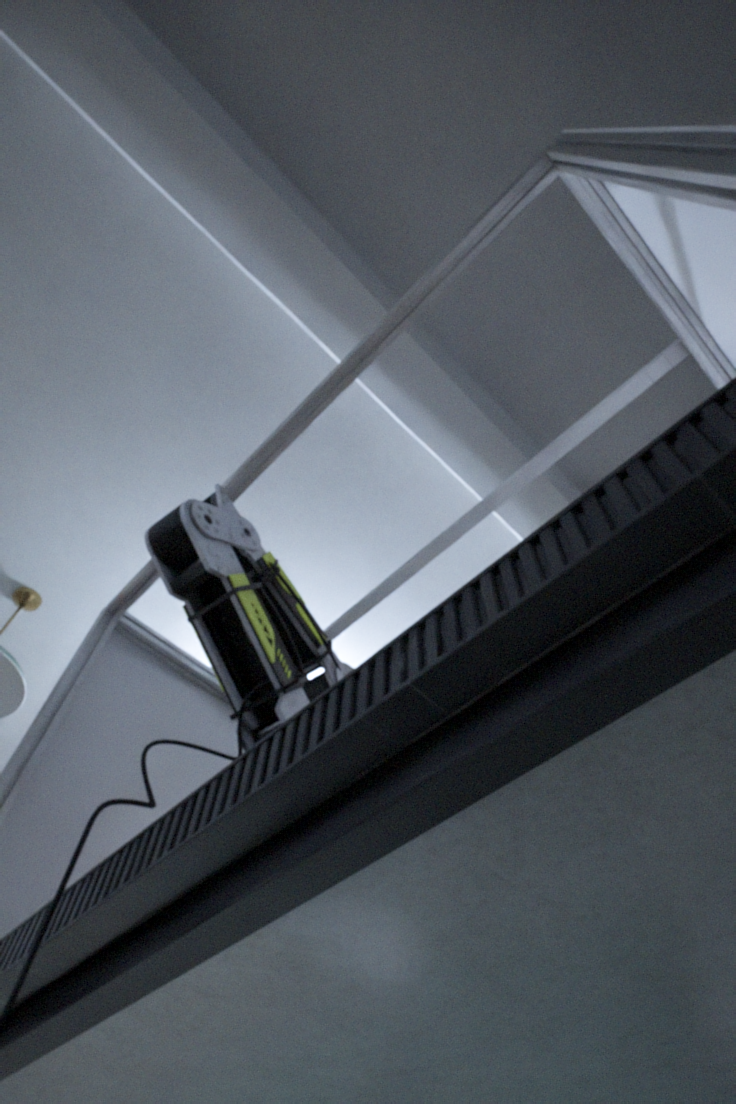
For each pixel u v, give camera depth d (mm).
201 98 1595
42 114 1701
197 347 2014
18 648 2680
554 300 1926
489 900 446
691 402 2083
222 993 522
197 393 2092
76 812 1315
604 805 391
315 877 381
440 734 349
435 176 1762
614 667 291
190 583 671
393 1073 599
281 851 391
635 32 1595
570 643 318
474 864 424
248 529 749
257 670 698
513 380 2054
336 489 2267
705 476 261
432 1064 588
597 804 390
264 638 664
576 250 1854
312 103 1679
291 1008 534
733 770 373
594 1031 549
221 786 411
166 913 448
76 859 448
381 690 340
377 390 1924
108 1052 584
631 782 379
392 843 362
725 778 376
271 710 694
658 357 1328
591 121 1692
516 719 313
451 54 1622
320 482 2253
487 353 2010
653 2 1565
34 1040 501
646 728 355
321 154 1738
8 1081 621
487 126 1701
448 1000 523
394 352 1858
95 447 2196
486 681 322
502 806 393
